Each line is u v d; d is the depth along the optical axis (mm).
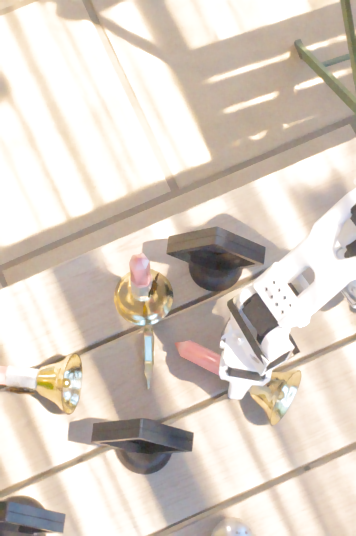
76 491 1407
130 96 2334
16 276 2248
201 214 1487
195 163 2294
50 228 2270
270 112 2317
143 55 2351
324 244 1232
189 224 1484
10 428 1427
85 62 2352
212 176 2290
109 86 2339
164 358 1444
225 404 1428
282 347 1288
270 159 2295
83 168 2298
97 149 2307
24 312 1461
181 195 2281
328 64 2257
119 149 2306
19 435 1424
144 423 1327
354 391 1429
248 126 2310
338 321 1450
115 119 2322
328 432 1418
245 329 1296
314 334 1447
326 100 2320
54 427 1426
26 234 2268
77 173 2296
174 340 1449
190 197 2279
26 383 1410
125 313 1451
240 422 1423
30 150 2309
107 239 2262
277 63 2341
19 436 1424
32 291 1467
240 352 1336
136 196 2283
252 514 1396
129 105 2328
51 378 1393
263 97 2325
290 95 2324
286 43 2351
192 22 2366
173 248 1415
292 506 1398
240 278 1466
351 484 1403
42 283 1469
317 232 1233
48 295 1465
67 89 2339
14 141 2314
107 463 1414
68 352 1448
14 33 2370
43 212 2278
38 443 1422
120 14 2374
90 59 2353
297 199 1489
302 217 1483
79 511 1401
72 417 1428
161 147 2304
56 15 2378
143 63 2347
